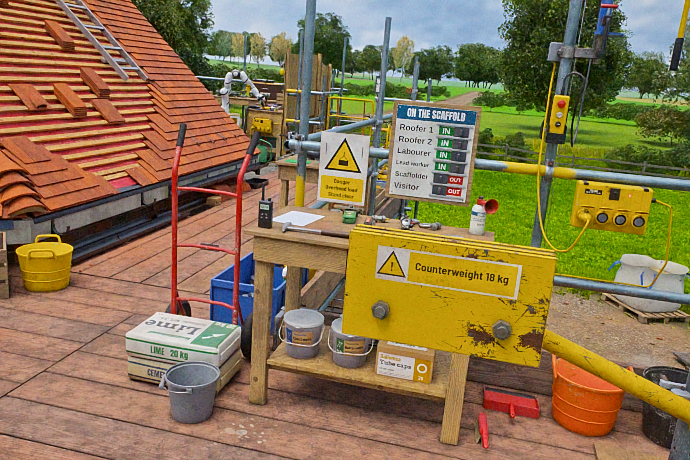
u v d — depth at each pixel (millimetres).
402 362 2567
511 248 855
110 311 3578
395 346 2585
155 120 6224
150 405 2646
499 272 840
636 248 16370
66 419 2501
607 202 2644
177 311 3145
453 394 2477
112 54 6561
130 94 6236
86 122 5287
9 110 4608
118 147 5415
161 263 4487
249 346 3022
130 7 7659
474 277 850
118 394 2713
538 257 823
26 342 3125
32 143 4516
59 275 3804
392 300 888
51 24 5806
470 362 3062
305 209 2951
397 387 2533
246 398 2758
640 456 2540
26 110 4781
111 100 5929
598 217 2637
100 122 5458
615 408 2646
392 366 2582
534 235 2885
